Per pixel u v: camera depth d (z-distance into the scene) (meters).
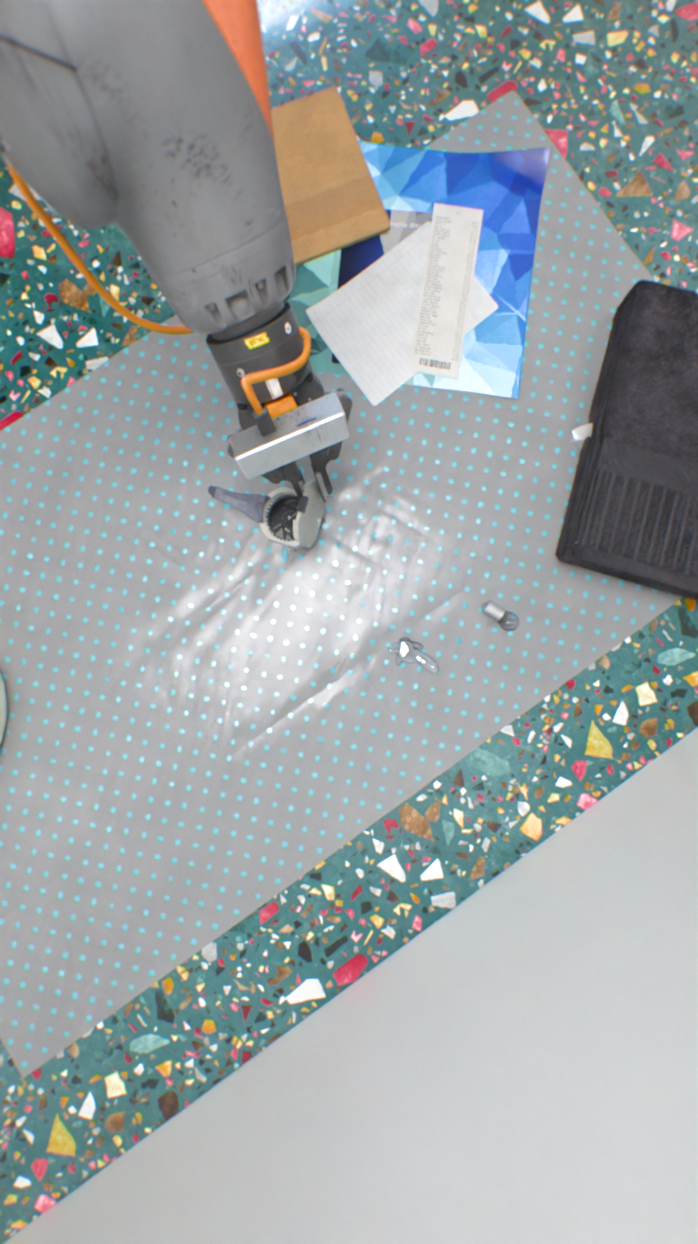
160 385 0.487
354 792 0.463
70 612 0.474
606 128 0.506
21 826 0.461
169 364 0.489
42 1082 0.447
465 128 0.505
